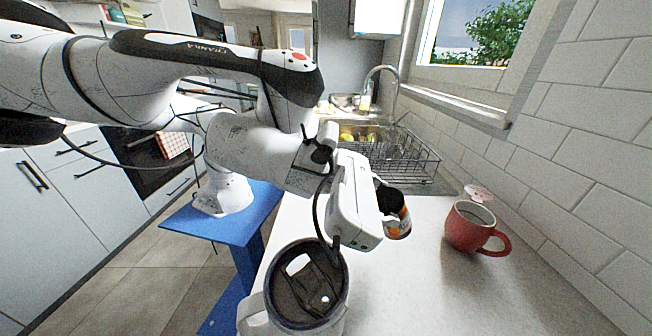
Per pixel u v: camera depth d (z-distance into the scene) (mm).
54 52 195
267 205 714
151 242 1339
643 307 268
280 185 261
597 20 321
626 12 290
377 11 1144
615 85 299
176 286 1092
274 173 253
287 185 259
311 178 256
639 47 277
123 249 1283
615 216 296
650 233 264
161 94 240
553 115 381
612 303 297
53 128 277
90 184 1050
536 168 409
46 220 888
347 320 284
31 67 188
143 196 1355
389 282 336
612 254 298
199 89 1977
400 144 911
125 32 209
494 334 276
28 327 879
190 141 1805
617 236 293
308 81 255
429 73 975
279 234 418
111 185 1152
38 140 270
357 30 1188
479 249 378
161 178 1499
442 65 868
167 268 1182
